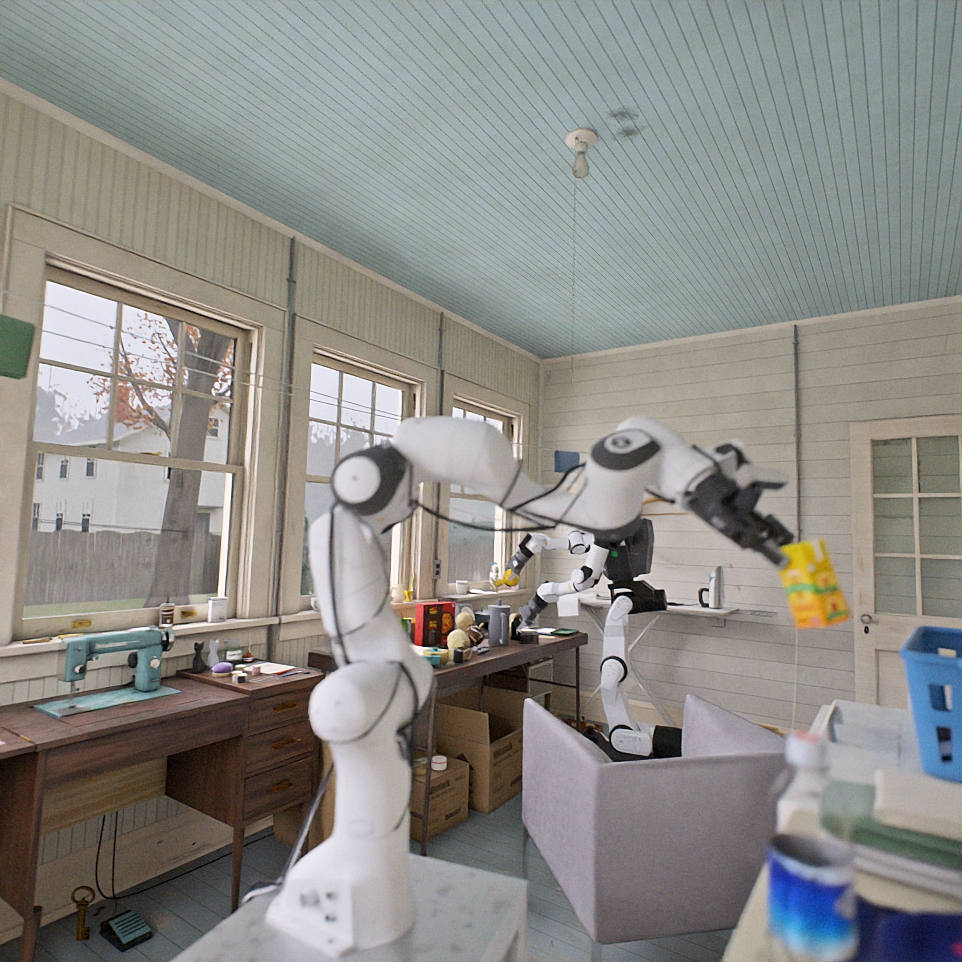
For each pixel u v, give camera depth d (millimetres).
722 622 4062
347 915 881
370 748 884
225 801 2130
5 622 1967
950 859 704
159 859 2349
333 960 846
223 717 2051
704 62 1841
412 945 882
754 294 3550
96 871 2152
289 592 2878
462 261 3229
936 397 3523
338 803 933
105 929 1959
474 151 2300
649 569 3315
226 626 2556
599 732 3522
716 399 4209
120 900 2167
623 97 1997
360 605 950
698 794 1639
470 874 1070
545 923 2105
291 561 2892
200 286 2547
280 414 2850
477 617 3854
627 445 938
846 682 3646
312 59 1873
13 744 1593
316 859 936
